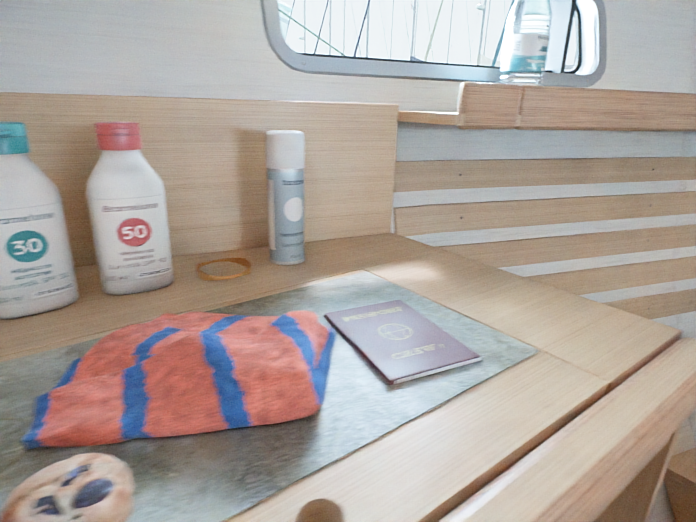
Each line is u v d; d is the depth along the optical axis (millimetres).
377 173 701
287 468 260
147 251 478
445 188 799
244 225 633
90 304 460
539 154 863
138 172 455
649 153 957
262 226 646
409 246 679
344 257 622
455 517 235
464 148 806
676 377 363
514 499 245
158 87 587
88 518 208
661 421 316
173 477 251
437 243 820
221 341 315
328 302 477
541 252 897
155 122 545
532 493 250
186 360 302
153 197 467
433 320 444
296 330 330
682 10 921
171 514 229
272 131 539
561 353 394
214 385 287
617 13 869
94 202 443
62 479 223
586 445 287
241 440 280
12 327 410
